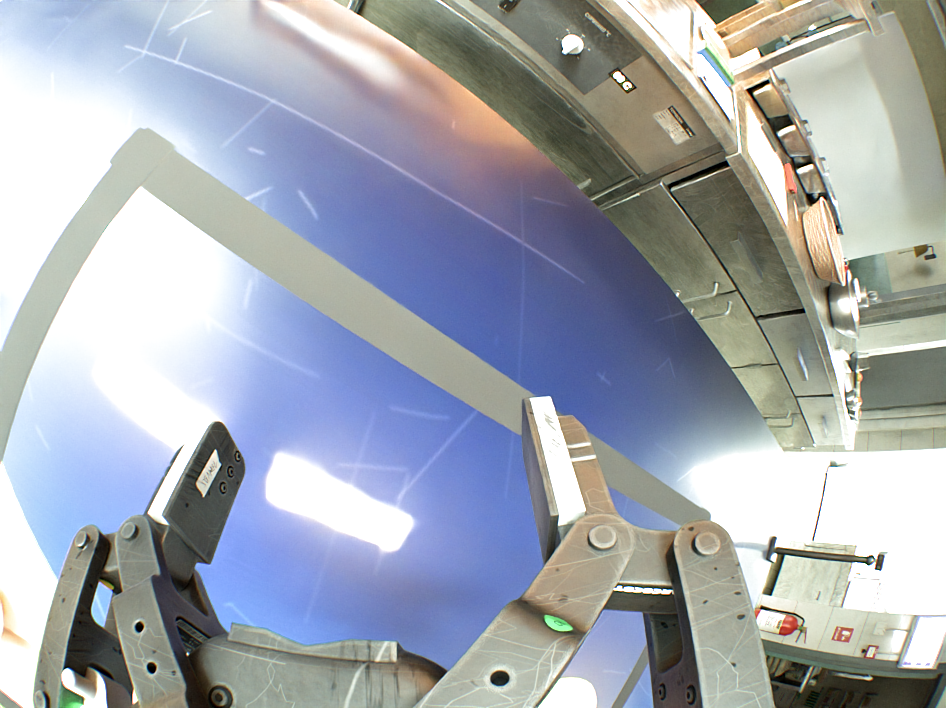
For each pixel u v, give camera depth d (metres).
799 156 0.941
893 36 0.472
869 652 0.958
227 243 0.248
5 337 0.143
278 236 0.268
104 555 0.058
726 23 0.829
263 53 0.261
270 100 0.266
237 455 0.106
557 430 0.088
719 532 0.058
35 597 0.120
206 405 0.233
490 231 0.362
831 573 2.186
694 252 0.944
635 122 0.716
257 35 0.256
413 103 0.334
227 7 0.237
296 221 0.275
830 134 1.096
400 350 0.309
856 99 0.858
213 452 0.094
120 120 0.195
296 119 0.277
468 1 0.597
